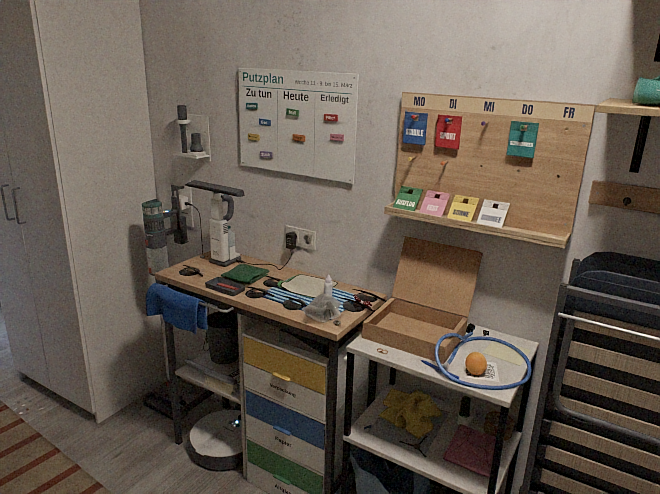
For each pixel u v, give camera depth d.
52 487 2.221
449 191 1.789
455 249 1.847
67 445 2.461
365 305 1.934
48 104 2.081
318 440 1.973
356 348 1.717
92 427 2.582
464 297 1.817
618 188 1.518
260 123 2.138
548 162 1.596
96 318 2.476
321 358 1.883
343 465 1.893
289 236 2.202
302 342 1.926
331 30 1.882
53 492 2.197
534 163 1.618
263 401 2.079
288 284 2.081
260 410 2.104
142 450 2.445
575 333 1.439
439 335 1.806
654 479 1.451
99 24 2.194
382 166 1.924
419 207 1.865
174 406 2.416
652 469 1.434
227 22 2.114
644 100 1.230
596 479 1.544
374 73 1.841
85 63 2.177
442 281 1.858
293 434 2.038
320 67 1.947
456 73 1.692
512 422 1.868
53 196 2.221
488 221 1.687
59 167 2.173
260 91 2.103
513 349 1.737
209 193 2.436
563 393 1.513
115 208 2.442
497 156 1.672
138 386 2.787
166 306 2.107
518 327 1.818
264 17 2.016
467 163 1.729
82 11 2.122
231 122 2.247
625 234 1.560
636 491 1.477
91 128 2.258
